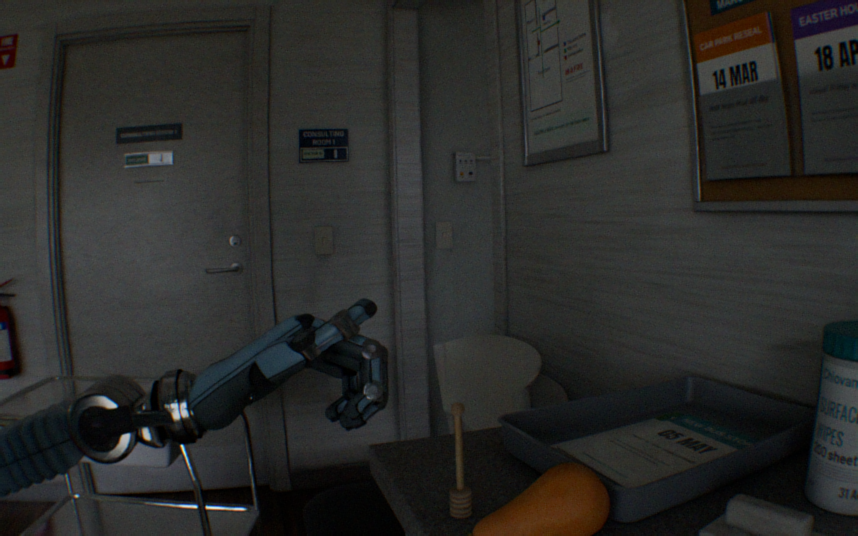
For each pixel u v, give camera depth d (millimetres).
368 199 2555
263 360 464
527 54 1301
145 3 2152
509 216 1475
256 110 2351
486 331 2783
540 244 1330
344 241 2539
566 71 1149
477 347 1403
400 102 2459
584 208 1145
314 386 2550
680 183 869
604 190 1074
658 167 917
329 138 2470
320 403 2565
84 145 2185
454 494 522
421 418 2613
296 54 2394
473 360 1397
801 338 655
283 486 2523
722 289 797
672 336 912
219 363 471
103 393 432
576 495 448
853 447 423
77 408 425
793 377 668
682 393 807
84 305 2247
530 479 602
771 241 699
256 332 2450
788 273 673
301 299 2502
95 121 2191
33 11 1974
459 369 1440
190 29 2253
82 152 2186
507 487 586
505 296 1513
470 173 2645
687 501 513
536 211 1338
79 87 2147
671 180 889
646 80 919
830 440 446
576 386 1211
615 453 635
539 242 1334
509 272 1496
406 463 658
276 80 2379
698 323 850
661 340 940
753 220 728
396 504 597
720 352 805
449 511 538
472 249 2726
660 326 941
